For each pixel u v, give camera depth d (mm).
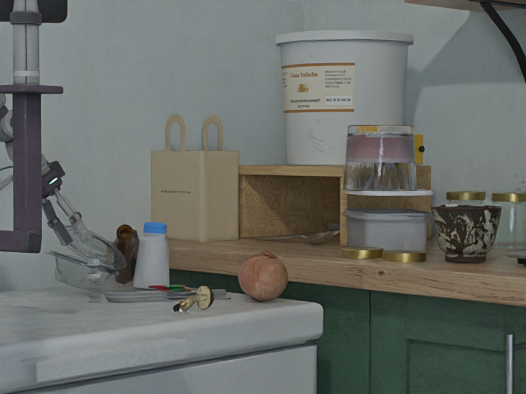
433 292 1819
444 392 1871
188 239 2349
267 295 1887
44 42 2245
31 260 2240
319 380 2034
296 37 2302
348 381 1991
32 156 1371
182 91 2486
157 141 2444
